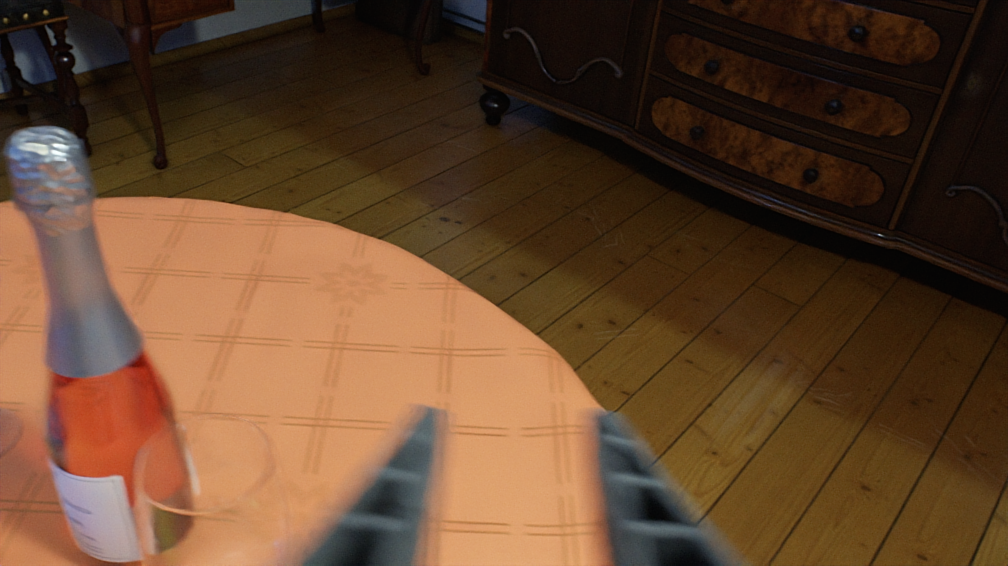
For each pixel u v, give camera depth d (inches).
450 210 100.12
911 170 83.57
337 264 37.04
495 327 33.90
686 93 94.75
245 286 35.27
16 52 112.34
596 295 88.36
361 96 124.88
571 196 105.05
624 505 4.87
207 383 30.42
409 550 4.63
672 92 96.14
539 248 94.90
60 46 95.79
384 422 29.50
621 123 103.97
